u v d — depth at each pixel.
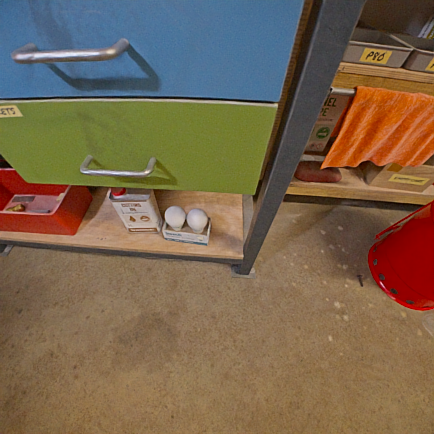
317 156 0.890
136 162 0.337
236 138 0.288
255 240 0.539
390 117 0.471
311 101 0.248
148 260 0.784
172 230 0.636
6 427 0.487
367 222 0.898
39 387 0.544
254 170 0.333
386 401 0.533
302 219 0.903
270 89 0.231
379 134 0.506
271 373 0.580
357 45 0.429
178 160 0.328
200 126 0.277
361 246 0.826
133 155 0.325
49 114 0.272
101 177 0.371
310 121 0.270
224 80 0.227
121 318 0.663
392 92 0.437
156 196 0.760
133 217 0.600
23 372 0.563
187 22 0.186
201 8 0.176
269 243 0.832
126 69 0.223
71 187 0.620
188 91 0.240
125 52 0.209
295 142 0.298
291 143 0.300
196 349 0.615
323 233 0.862
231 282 0.739
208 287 0.727
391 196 0.803
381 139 0.520
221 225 0.689
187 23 0.186
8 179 0.693
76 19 0.186
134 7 0.178
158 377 0.571
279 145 0.309
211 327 0.652
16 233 0.661
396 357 0.596
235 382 0.567
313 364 0.591
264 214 0.446
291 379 0.570
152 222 0.623
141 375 0.573
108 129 0.288
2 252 0.781
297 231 0.866
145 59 0.214
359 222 0.897
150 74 0.226
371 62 0.454
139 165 0.342
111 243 0.645
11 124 0.287
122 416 0.516
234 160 0.320
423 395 0.536
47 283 0.723
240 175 0.344
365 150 0.549
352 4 0.171
